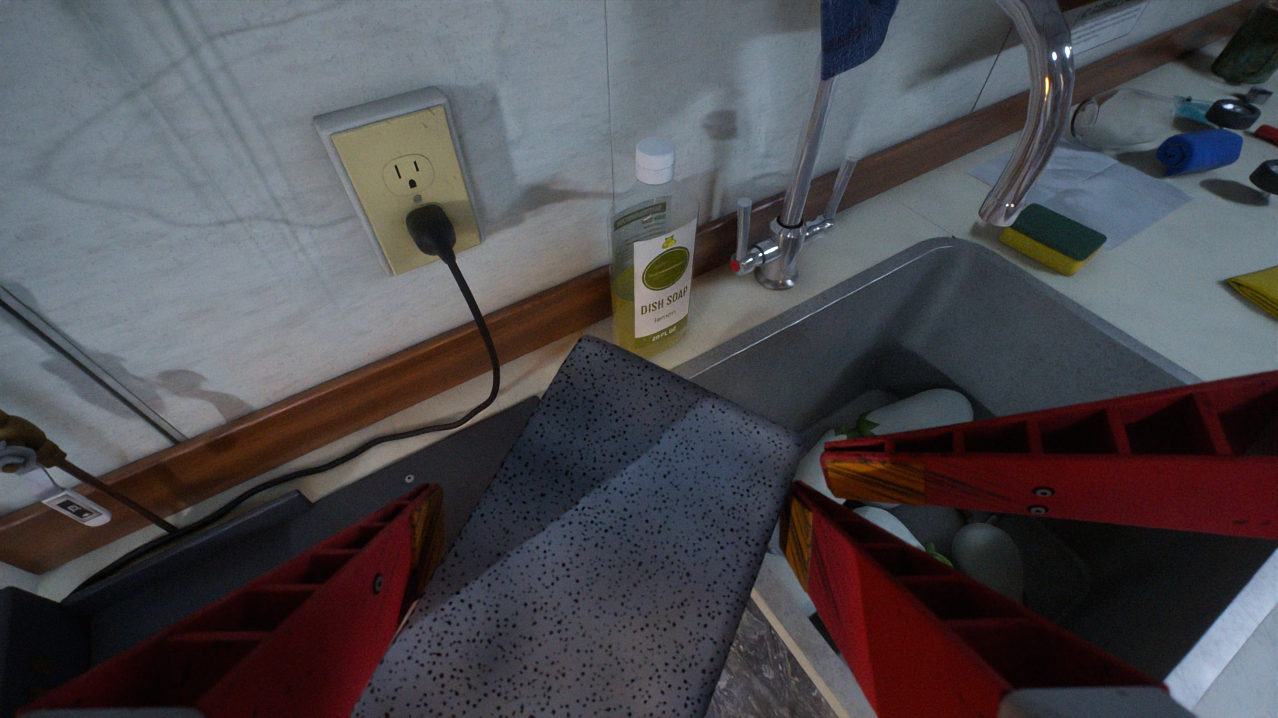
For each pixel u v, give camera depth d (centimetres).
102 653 41.2
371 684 10.3
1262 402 9.8
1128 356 60.3
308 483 50.7
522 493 11.9
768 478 12.4
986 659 7.4
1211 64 104.9
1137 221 74.1
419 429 53.6
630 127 49.5
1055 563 74.3
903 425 80.4
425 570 12.2
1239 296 65.0
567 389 12.9
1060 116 35.4
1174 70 103.4
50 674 37.5
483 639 10.7
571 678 10.6
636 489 12.1
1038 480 10.6
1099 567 71.9
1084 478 10.1
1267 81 100.2
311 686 7.8
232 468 48.8
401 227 40.7
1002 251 70.6
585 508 11.8
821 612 11.3
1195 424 9.7
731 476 12.4
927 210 76.3
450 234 39.6
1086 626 61.5
